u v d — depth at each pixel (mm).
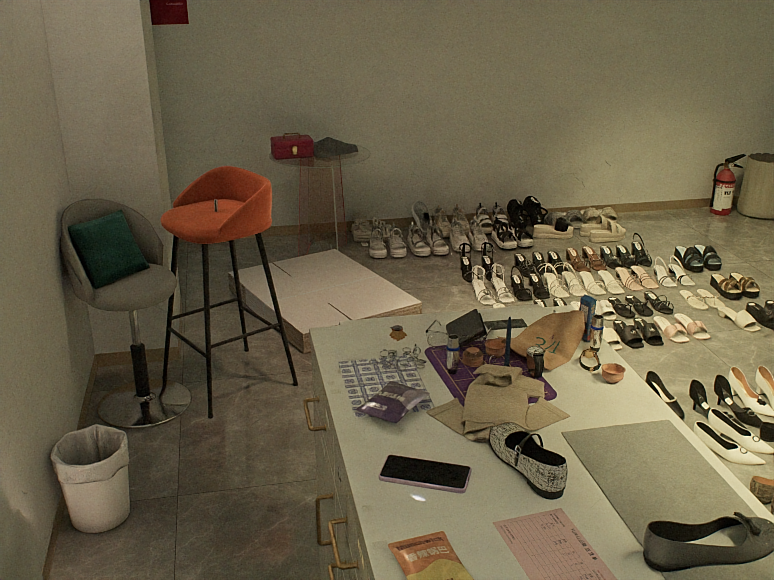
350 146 4932
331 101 5135
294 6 4881
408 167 5395
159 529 2803
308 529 2804
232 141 5111
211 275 4798
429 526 1440
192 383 3684
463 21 5104
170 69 4881
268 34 4913
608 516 1465
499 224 5219
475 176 5509
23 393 2485
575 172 5638
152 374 3756
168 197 4037
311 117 5149
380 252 5001
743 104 5687
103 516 2765
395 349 2032
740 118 5723
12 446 2321
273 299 3510
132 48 3328
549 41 5257
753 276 4787
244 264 4951
